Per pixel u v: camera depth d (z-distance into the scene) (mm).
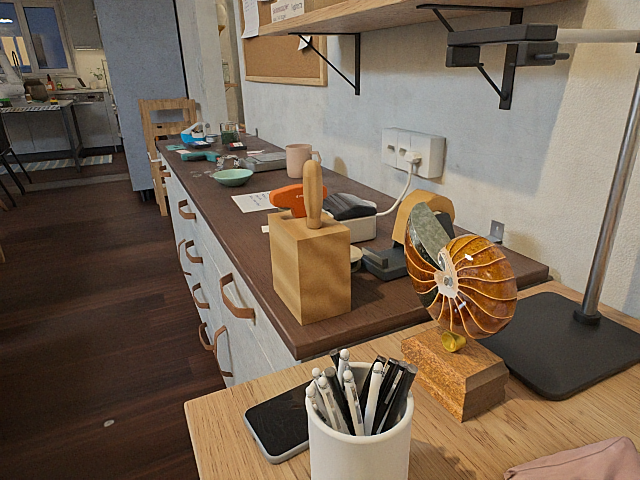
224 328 1110
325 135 1411
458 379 423
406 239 459
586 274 660
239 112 7493
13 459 1335
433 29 862
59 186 4525
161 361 1765
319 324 559
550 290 664
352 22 828
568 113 637
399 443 296
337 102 1292
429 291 437
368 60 1096
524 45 314
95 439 1399
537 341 529
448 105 864
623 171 486
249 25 1871
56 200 4030
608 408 438
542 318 575
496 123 762
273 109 1829
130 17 3411
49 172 5172
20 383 1662
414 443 404
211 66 3032
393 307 593
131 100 3610
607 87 580
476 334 407
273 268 629
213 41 2984
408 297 617
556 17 626
